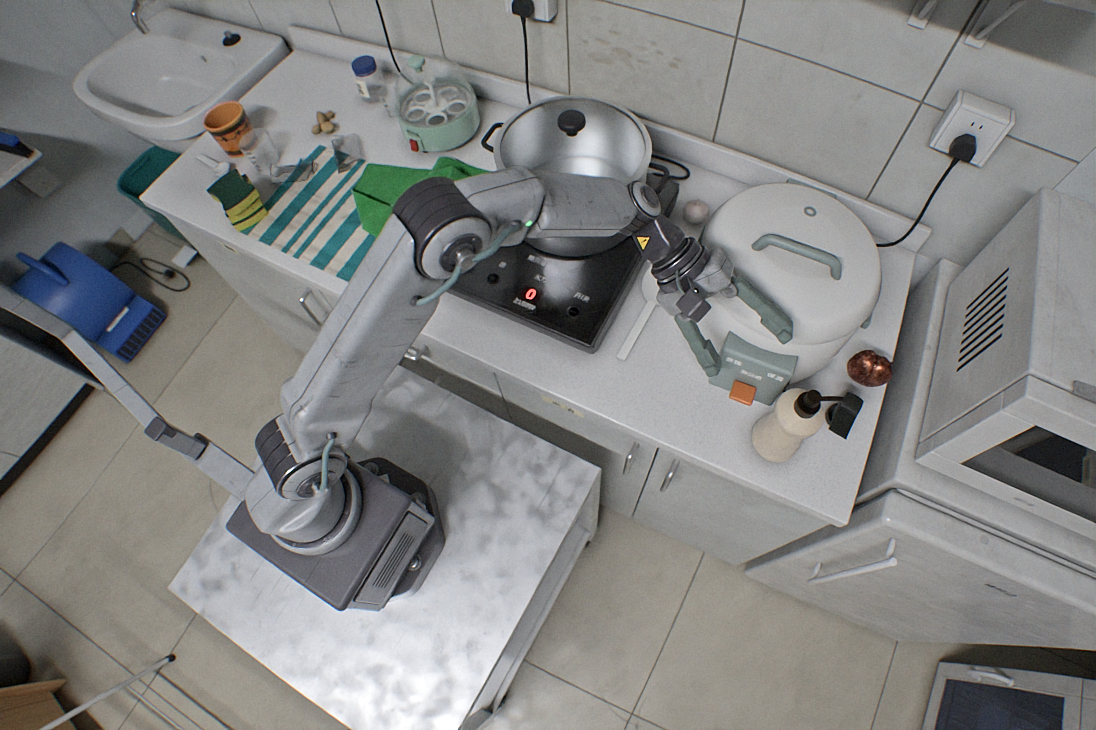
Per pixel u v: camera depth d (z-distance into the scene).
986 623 0.899
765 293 0.695
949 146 0.756
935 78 0.723
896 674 1.351
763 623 1.427
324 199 1.048
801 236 0.721
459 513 0.888
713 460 0.817
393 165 1.084
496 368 0.890
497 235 0.474
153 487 1.598
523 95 1.112
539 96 1.095
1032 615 0.767
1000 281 0.681
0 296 0.604
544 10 0.895
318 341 0.478
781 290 0.693
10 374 1.440
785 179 0.992
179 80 1.413
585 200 0.531
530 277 0.890
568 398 0.862
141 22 1.146
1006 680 1.070
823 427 0.835
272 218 1.032
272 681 1.362
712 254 0.628
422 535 0.780
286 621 0.809
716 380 0.817
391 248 0.432
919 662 1.361
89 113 1.703
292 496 0.545
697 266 0.614
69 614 1.427
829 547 0.924
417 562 0.803
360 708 0.756
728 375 0.792
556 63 1.028
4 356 1.410
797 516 0.881
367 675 0.777
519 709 1.343
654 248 0.619
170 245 2.024
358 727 0.744
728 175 1.051
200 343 1.825
